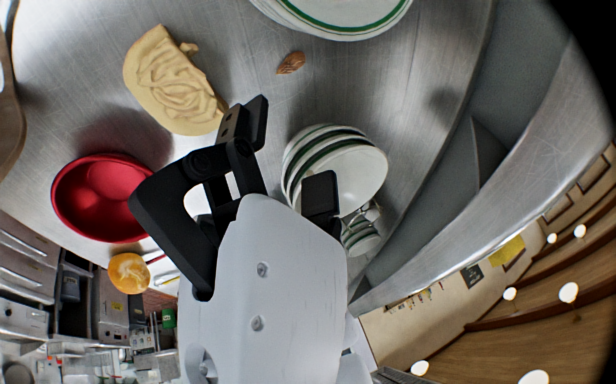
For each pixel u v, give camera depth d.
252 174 0.085
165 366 3.384
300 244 0.088
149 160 0.242
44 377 1.026
